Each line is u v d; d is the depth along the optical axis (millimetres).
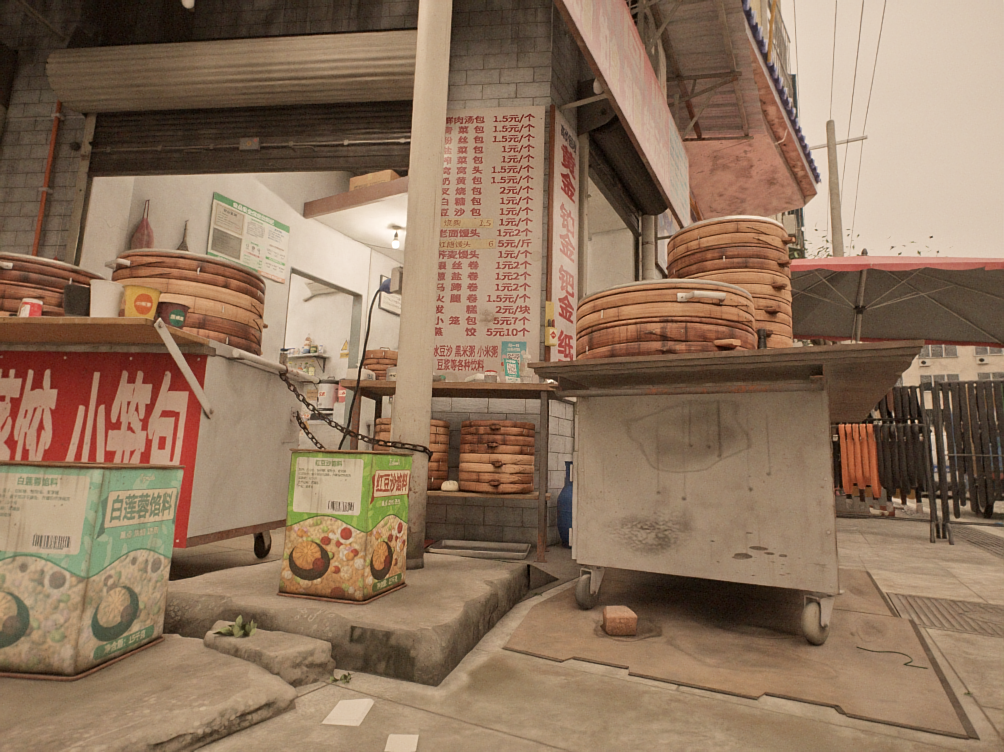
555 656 1260
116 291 1626
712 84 5115
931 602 1974
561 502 2990
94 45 3683
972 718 1018
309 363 7201
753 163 7001
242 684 945
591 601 1681
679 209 4562
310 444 6110
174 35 3717
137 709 839
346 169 3384
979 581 2397
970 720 1009
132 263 1979
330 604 1298
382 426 2721
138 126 3590
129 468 1053
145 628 1098
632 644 1365
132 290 1603
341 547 1340
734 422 1562
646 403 1683
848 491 4203
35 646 944
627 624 1434
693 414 1616
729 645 1383
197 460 1769
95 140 3610
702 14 4343
